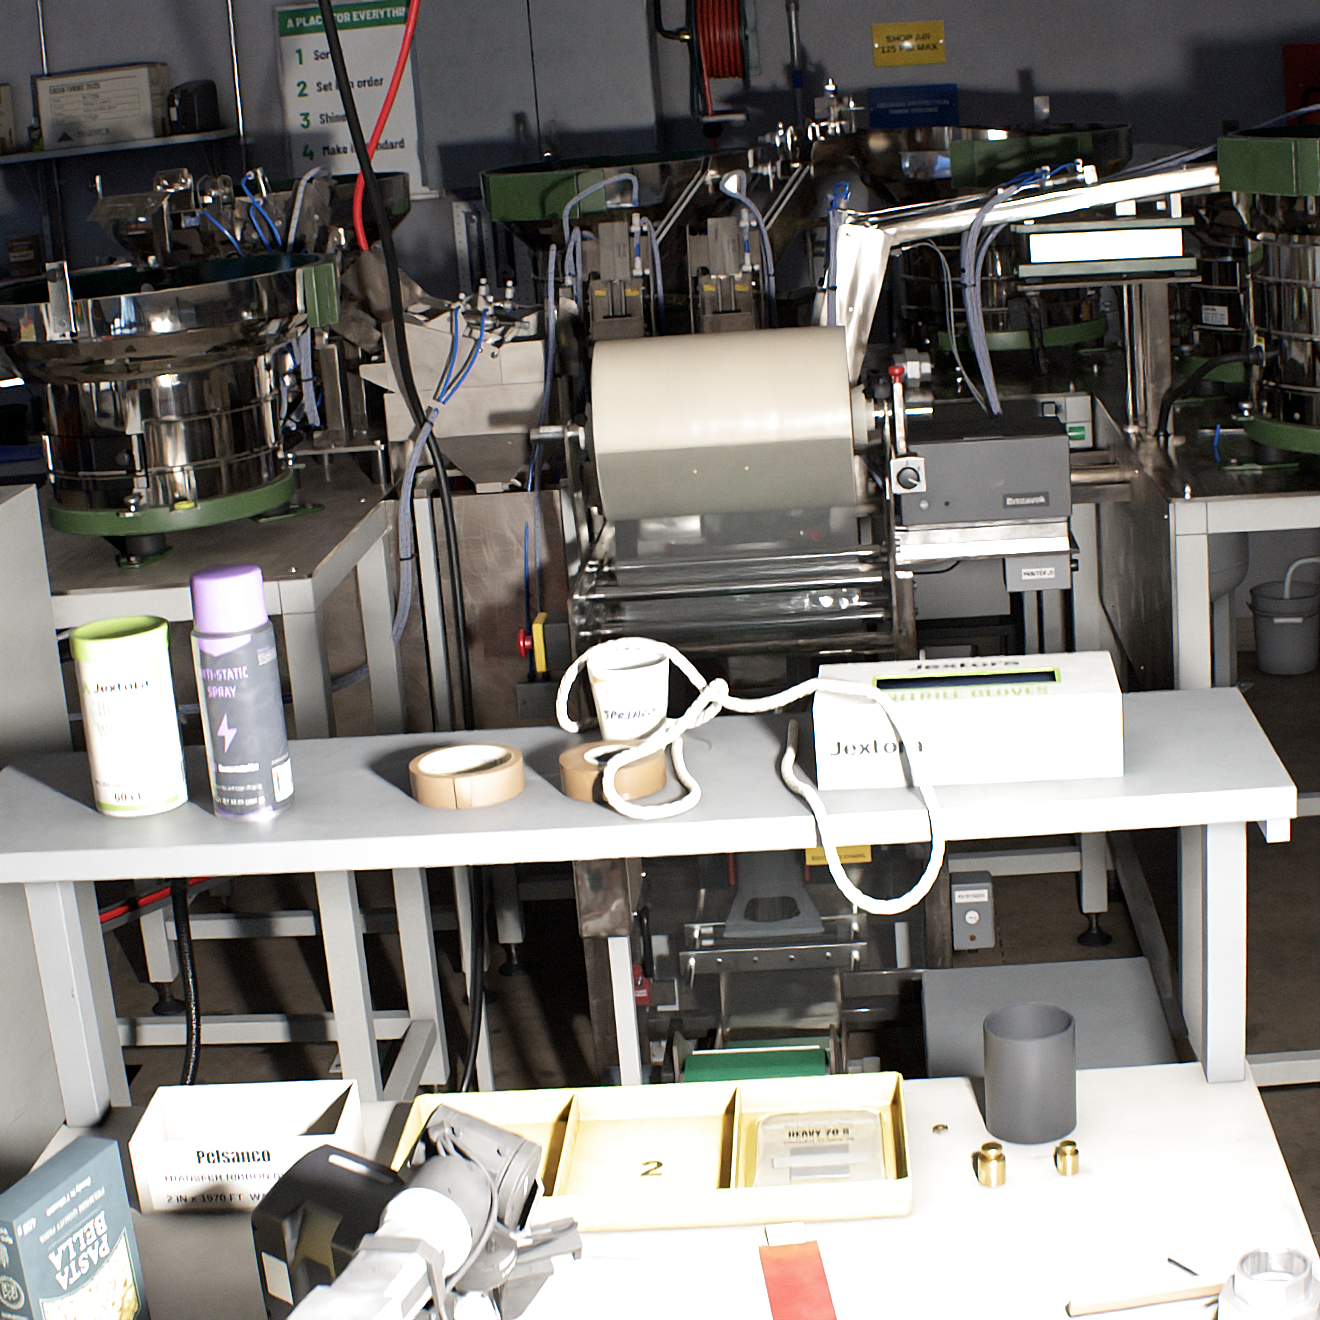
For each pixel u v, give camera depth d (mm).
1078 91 6364
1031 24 6326
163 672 1888
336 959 3533
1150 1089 2061
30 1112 3140
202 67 6518
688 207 4567
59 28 6514
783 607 3750
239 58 6504
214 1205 1968
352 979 3540
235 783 1855
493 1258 1540
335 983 3544
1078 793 1766
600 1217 1889
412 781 1879
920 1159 1974
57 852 1822
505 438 3945
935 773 1814
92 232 6662
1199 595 3458
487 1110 2097
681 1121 2075
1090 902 4688
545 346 3920
